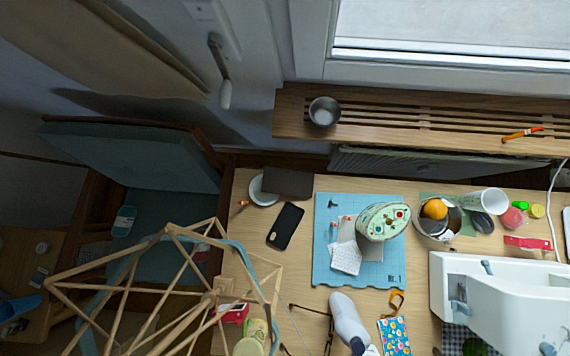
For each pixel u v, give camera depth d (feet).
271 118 2.838
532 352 1.281
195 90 1.839
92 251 4.119
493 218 2.337
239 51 1.499
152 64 1.468
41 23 1.125
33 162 3.597
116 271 1.472
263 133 3.515
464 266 2.000
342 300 2.033
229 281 2.194
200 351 4.319
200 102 2.512
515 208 2.254
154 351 1.204
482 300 1.544
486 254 2.277
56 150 3.908
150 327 4.158
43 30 1.174
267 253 2.304
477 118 2.023
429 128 1.989
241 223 2.359
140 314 4.299
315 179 2.430
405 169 3.491
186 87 1.774
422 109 2.003
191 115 2.954
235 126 3.273
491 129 1.962
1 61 1.964
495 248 2.286
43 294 2.843
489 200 2.193
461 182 4.820
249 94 2.226
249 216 2.370
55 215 3.968
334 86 2.047
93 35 1.252
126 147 2.334
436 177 4.052
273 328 1.409
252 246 2.317
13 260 2.919
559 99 1.999
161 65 1.484
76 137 2.280
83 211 2.987
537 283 1.968
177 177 2.941
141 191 3.540
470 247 2.291
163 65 1.488
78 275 3.011
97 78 1.759
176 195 3.518
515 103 1.998
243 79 1.952
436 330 2.163
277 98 2.035
